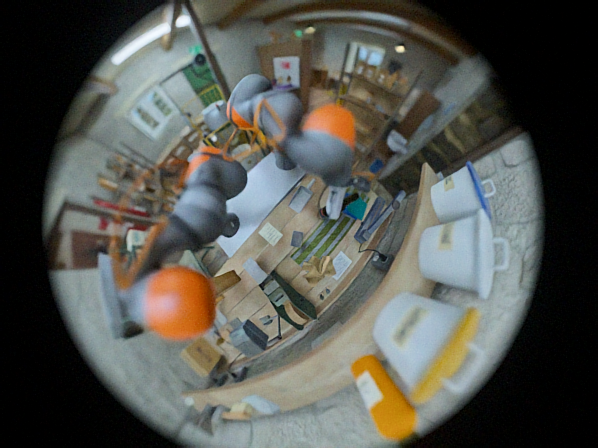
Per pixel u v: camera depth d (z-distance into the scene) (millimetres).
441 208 159
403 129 1079
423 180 216
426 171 217
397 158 1285
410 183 1140
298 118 216
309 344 366
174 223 121
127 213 602
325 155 174
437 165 606
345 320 367
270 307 628
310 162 193
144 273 67
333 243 705
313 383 104
